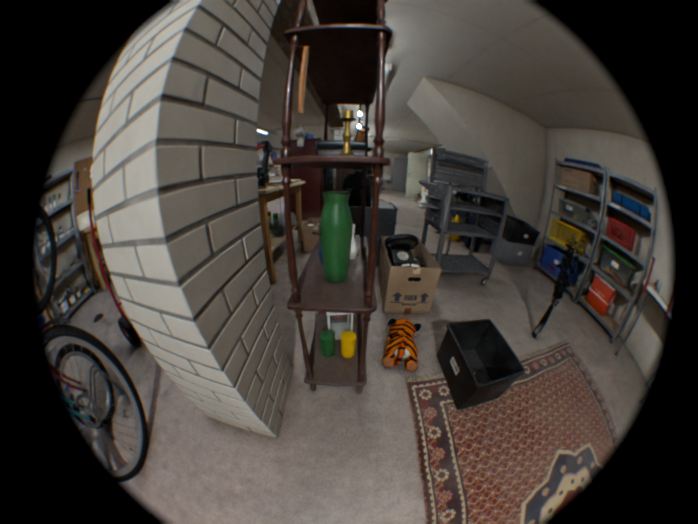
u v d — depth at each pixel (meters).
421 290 1.282
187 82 0.142
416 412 0.711
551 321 1.152
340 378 0.778
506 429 0.520
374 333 1.199
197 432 0.475
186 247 0.260
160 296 0.256
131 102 0.089
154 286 0.247
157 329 0.302
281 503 0.303
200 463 0.342
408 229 3.393
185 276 0.261
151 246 0.211
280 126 4.335
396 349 0.980
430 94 1.876
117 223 0.187
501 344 0.792
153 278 0.240
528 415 0.537
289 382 0.822
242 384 0.415
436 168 1.643
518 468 0.303
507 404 0.643
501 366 0.752
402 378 0.897
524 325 1.169
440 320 1.303
